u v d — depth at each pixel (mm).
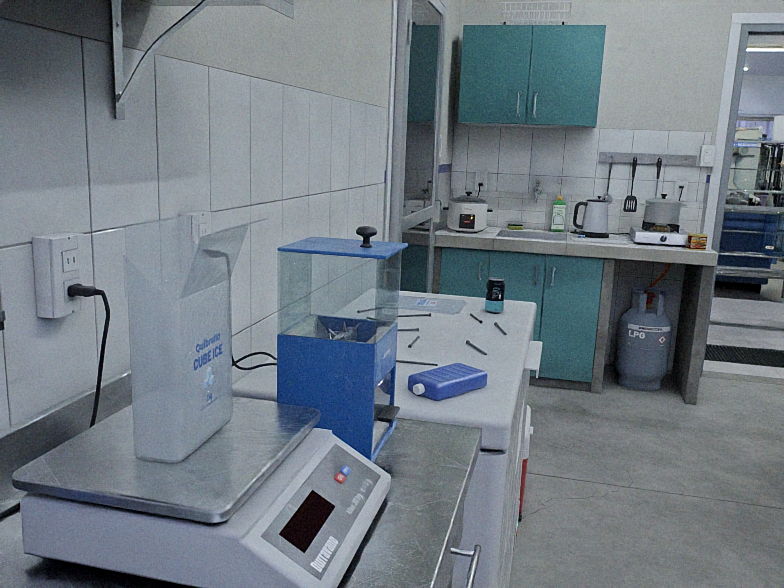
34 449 1030
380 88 2765
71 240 1048
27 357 1029
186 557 775
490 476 1352
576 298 4015
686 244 3923
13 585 795
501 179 4548
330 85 2200
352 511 901
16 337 1005
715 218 4294
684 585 2302
